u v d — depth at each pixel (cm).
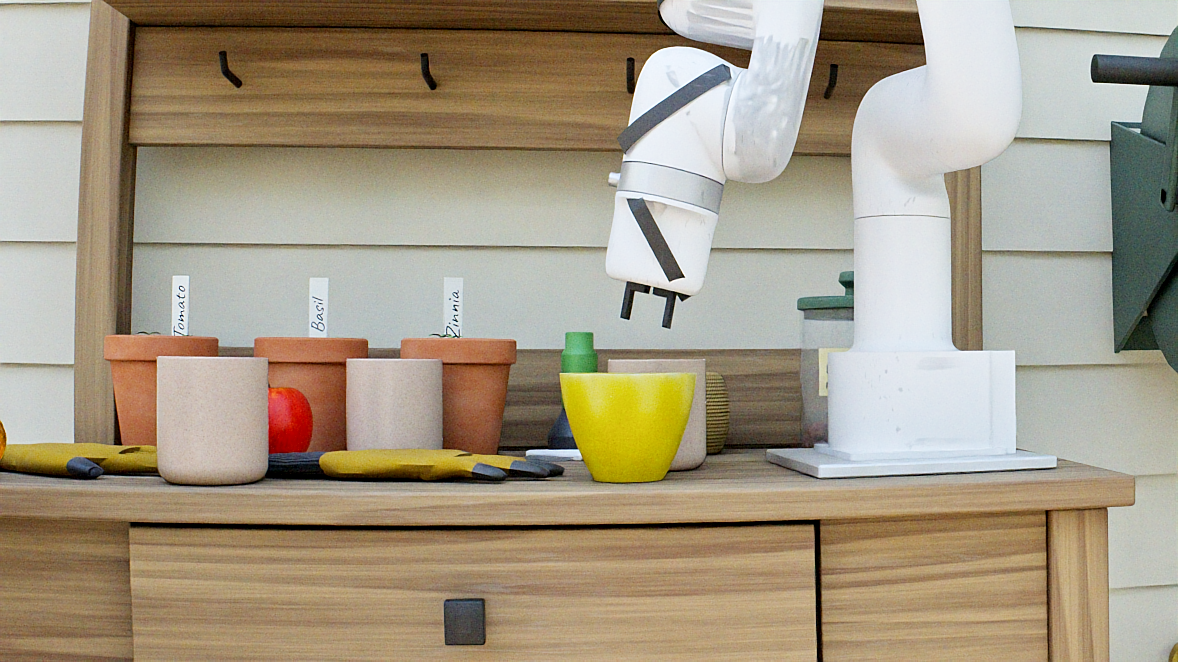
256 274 124.4
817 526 94.9
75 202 118.9
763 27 95.2
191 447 80.4
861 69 137.4
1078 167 149.9
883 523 95.0
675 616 88.7
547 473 93.2
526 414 125.6
